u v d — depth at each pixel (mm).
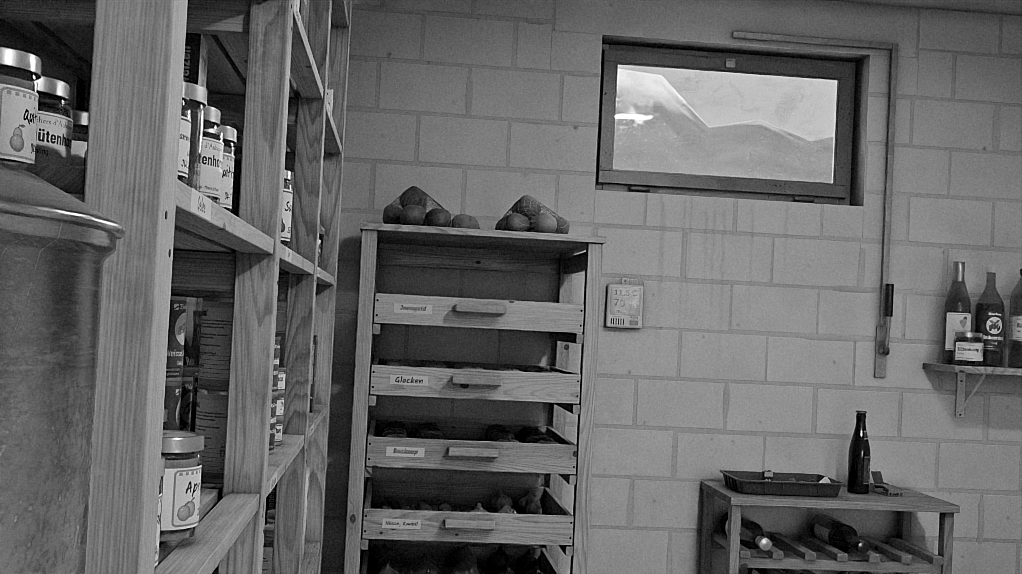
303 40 1563
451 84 3302
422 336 3279
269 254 1327
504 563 3146
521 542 2772
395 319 2755
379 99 3281
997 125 3453
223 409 1377
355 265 3266
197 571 916
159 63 683
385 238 3038
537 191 3319
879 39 3425
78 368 370
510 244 3024
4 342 327
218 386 1378
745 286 3371
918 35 3438
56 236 342
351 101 3274
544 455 2782
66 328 358
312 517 2626
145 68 682
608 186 3445
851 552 3197
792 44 3400
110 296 677
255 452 1321
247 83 1329
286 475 1963
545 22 3333
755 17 3391
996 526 3428
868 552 3111
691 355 3351
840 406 3390
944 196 3435
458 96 3303
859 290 3402
